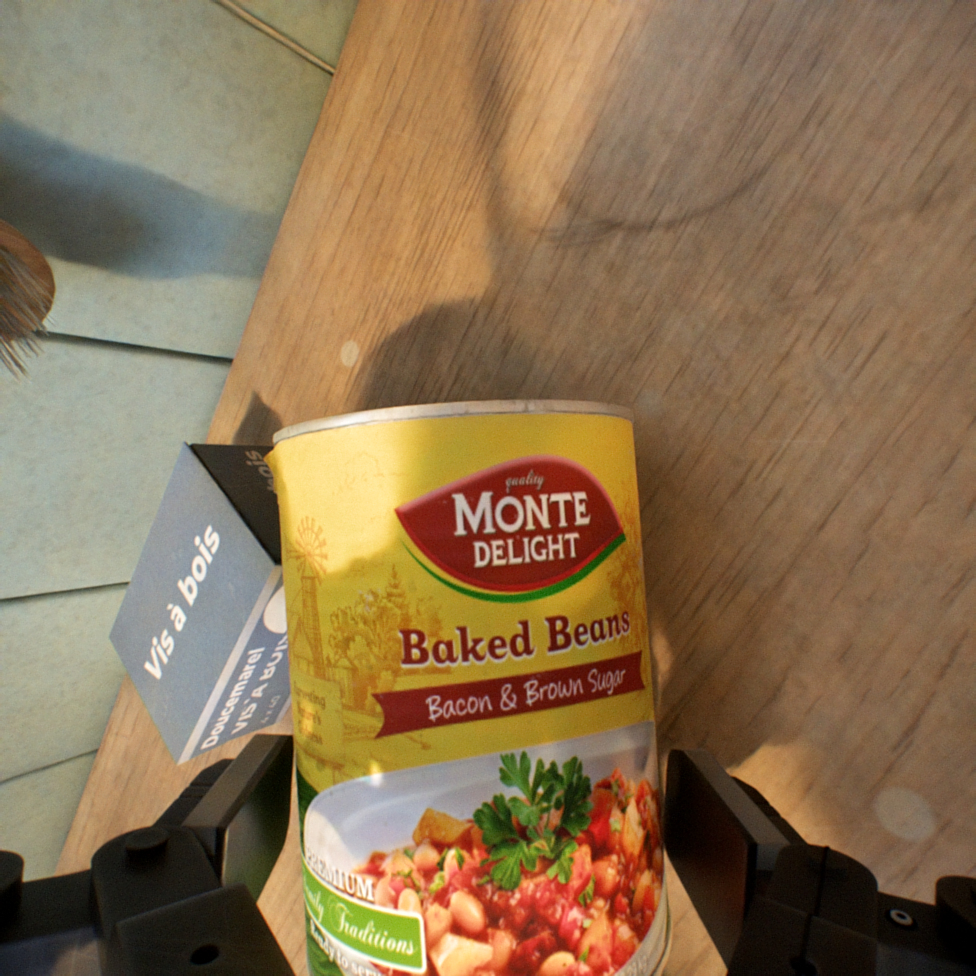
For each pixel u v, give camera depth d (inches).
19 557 9.57
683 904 5.95
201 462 7.65
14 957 2.94
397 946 4.04
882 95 4.94
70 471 9.36
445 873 3.97
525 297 6.82
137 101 7.39
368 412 4.10
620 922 4.26
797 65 5.27
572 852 4.09
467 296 7.26
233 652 7.33
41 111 6.87
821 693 5.25
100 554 10.52
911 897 4.93
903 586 4.91
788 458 5.36
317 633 4.37
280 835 4.83
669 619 5.98
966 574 4.69
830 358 5.17
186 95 7.69
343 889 4.26
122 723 12.14
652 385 6.03
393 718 4.05
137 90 7.33
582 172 6.41
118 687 12.51
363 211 8.19
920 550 4.84
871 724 5.05
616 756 4.35
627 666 4.51
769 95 5.40
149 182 7.94
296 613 4.60
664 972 6.07
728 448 5.64
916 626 4.87
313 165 8.73
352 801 4.19
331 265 8.55
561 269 6.56
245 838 3.98
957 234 4.68
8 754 11.56
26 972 2.96
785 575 5.39
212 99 7.90
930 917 3.48
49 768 12.55
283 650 8.18
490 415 4.06
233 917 2.58
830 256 5.15
